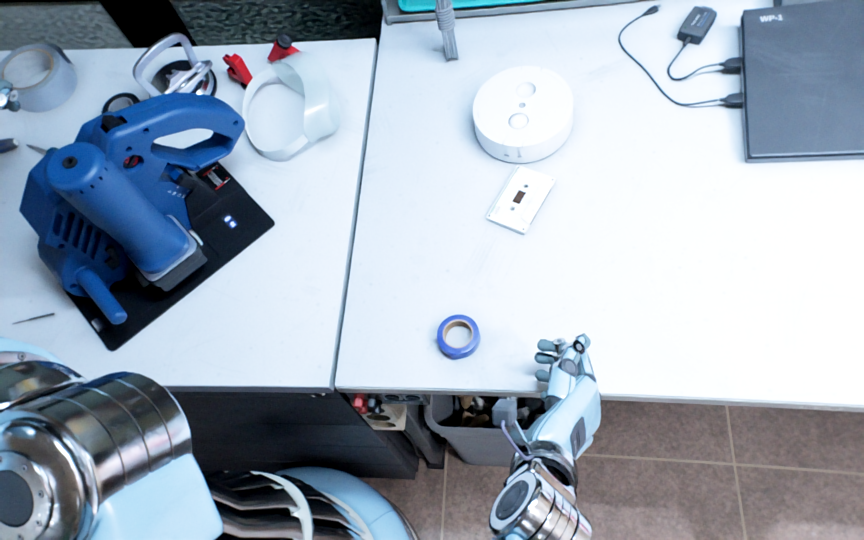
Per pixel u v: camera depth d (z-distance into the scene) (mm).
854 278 944
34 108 1299
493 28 1230
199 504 491
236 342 1048
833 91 1032
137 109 976
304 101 1229
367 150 1162
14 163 1265
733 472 1545
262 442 1382
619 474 1577
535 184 1070
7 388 479
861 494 1497
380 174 1137
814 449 1543
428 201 1101
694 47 1142
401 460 1476
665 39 1158
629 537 1522
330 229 1107
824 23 1071
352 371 998
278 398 1103
